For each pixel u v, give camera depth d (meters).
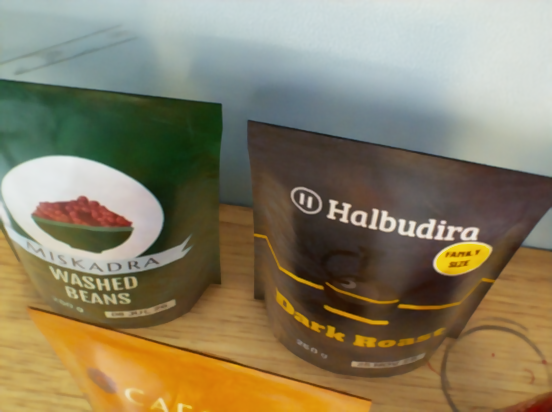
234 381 0.327
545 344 0.506
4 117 0.372
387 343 0.449
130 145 0.375
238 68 0.417
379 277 0.401
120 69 0.431
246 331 0.503
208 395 0.332
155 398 0.340
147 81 0.436
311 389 0.312
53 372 0.490
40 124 0.372
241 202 0.534
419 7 0.363
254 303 0.510
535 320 0.512
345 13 0.373
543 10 0.355
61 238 0.421
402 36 0.381
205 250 0.470
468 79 0.400
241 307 0.509
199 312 0.506
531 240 0.526
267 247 0.444
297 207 0.384
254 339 0.501
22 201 0.404
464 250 0.384
